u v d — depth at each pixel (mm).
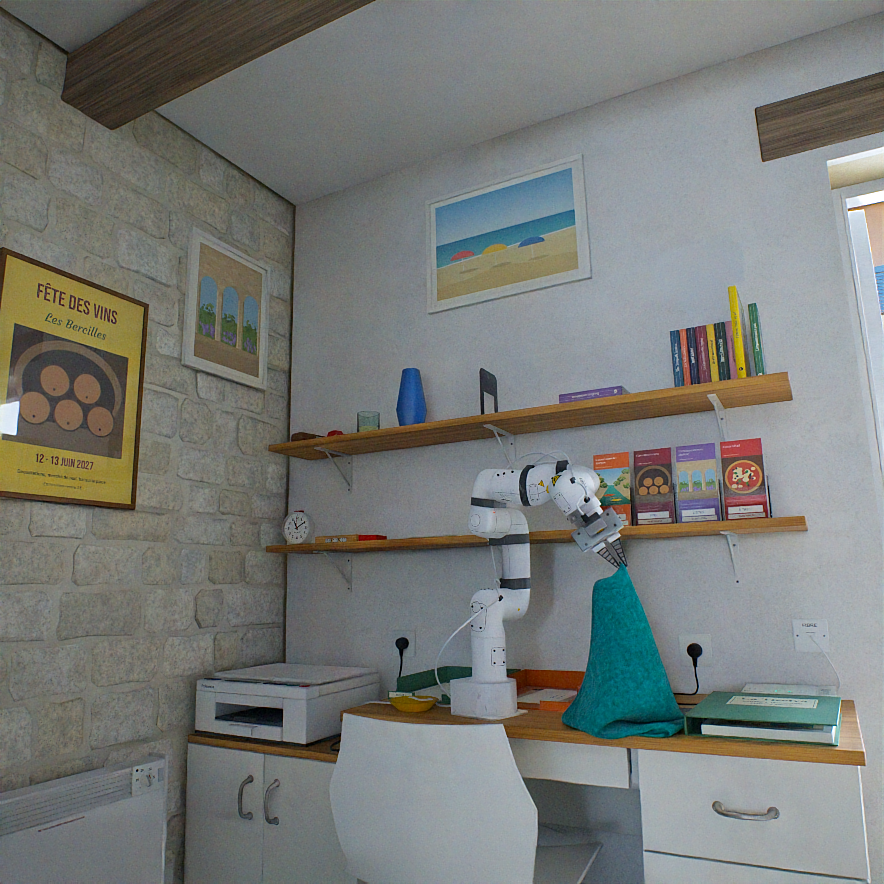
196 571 2185
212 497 2271
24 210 1801
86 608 1842
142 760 1860
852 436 1742
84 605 1838
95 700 1841
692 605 1862
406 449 2379
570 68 2083
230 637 2271
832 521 1733
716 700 1490
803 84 1934
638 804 1776
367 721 1309
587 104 2246
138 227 2132
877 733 1614
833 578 1712
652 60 2052
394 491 2376
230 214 2506
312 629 2448
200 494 2231
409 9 1851
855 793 1184
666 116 2118
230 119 2283
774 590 1772
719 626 1821
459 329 2354
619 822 1791
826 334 1808
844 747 1196
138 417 2029
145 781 1802
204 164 2402
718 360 1798
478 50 2005
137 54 1786
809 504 1765
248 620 2353
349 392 2537
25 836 1531
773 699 1477
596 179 2198
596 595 1503
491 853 1206
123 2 1797
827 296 1821
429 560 2268
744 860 1248
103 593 1894
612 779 1402
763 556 1797
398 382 2440
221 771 1954
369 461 2445
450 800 1232
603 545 1496
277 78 2100
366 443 2280
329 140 2409
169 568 2097
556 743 1468
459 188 2448
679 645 1851
